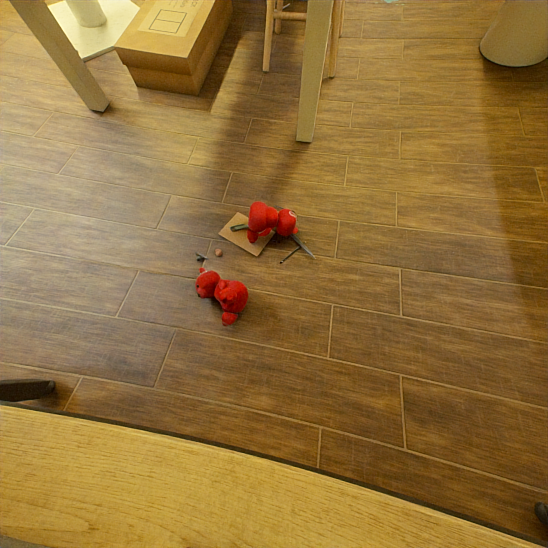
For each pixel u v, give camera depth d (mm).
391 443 489
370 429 498
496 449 486
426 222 705
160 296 628
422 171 785
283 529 277
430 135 849
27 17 721
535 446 489
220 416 512
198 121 913
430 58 1021
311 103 739
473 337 570
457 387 529
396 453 483
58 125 903
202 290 555
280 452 485
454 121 871
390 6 1187
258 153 842
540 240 670
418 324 584
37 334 596
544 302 602
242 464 300
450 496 459
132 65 926
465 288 620
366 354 557
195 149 854
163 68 909
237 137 876
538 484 467
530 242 669
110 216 739
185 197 768
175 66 893
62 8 1193
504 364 546
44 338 591
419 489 462
